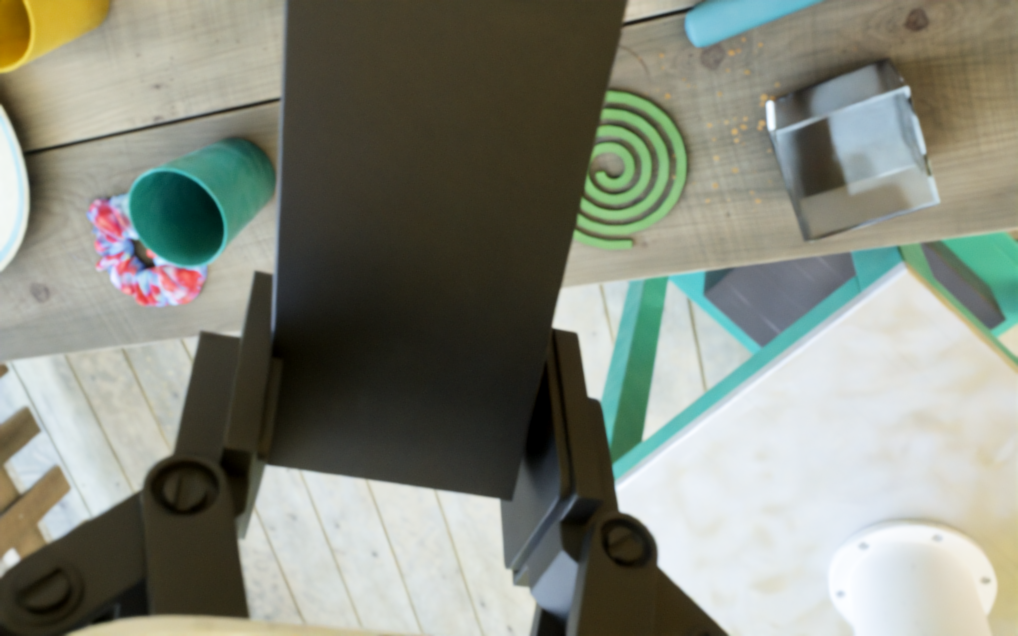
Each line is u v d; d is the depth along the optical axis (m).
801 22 0.609
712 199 0.676
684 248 0.698
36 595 0.124
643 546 0.158
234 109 0.740
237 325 0.826
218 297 0.817
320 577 2.033
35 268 0.848
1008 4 0.578
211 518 0.134
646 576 0.152
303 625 0.117
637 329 1.109
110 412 1.948
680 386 1.615
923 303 0.675
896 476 0.744
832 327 0.699
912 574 0.727
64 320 0.868
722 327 1.396
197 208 0.740
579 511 0.159
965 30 0.590
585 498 0.156
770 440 0.755
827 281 1.207
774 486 0.775
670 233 0.695
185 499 0.137
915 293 0.673
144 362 1.865
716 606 0.847
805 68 0.622
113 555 0.132
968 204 0.638
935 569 0.730
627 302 1.214
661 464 0.790
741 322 1.261
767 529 0.796
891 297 0.678
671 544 0.826
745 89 0.636
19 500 1.857
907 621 0.690
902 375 0.704
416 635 0.121
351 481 1.887
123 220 0.778
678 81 0.644
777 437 0.753
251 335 0.155
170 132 0.752
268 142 0.736
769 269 1.217
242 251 0.789
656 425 1.662
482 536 1.875
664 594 0.158
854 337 0.699
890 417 0.722
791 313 1.239
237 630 0.111
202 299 0.822
